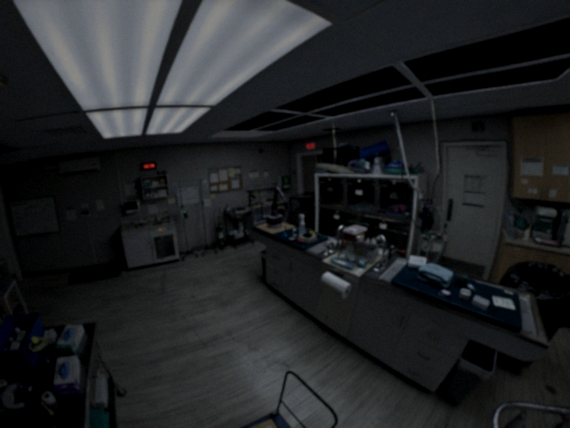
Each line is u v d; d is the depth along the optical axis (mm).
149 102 1512
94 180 3877
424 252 2312
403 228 2669
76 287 3158
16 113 1101
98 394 975
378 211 2693
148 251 3921
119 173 4053
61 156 3588
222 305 2634
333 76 1129
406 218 2175
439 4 263
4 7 288
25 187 3337
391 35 559
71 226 3753
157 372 1546
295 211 4848
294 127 3212
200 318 2393
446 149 1883
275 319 2192
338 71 1044
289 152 5565
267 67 1051
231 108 1948
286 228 2873
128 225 3926
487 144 1191
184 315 2474
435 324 726
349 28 593
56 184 3590
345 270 1567
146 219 4301
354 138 3577
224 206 4960
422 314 847
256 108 1987
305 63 983
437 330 701
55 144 2429
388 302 1148
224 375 1486
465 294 616
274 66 1034
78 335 1024
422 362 724
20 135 1622
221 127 2942
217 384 1388
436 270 933
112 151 3966
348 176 3137
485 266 1230
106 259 4056
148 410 1106
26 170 3323
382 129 2947
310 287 2056
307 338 1768
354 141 3590
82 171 3643
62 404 533
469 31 284
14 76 672
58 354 864
